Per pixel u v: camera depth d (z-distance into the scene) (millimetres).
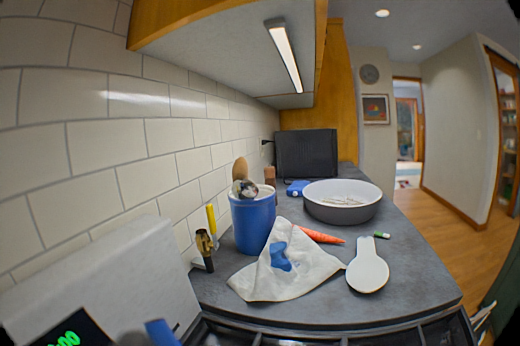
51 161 134
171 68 352
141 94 282
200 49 309
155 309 186
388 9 1052
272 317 252
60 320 57
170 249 242
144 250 195
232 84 614
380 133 2201
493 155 803
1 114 53
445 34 1007
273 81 617
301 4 185
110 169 227
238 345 221
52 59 111
